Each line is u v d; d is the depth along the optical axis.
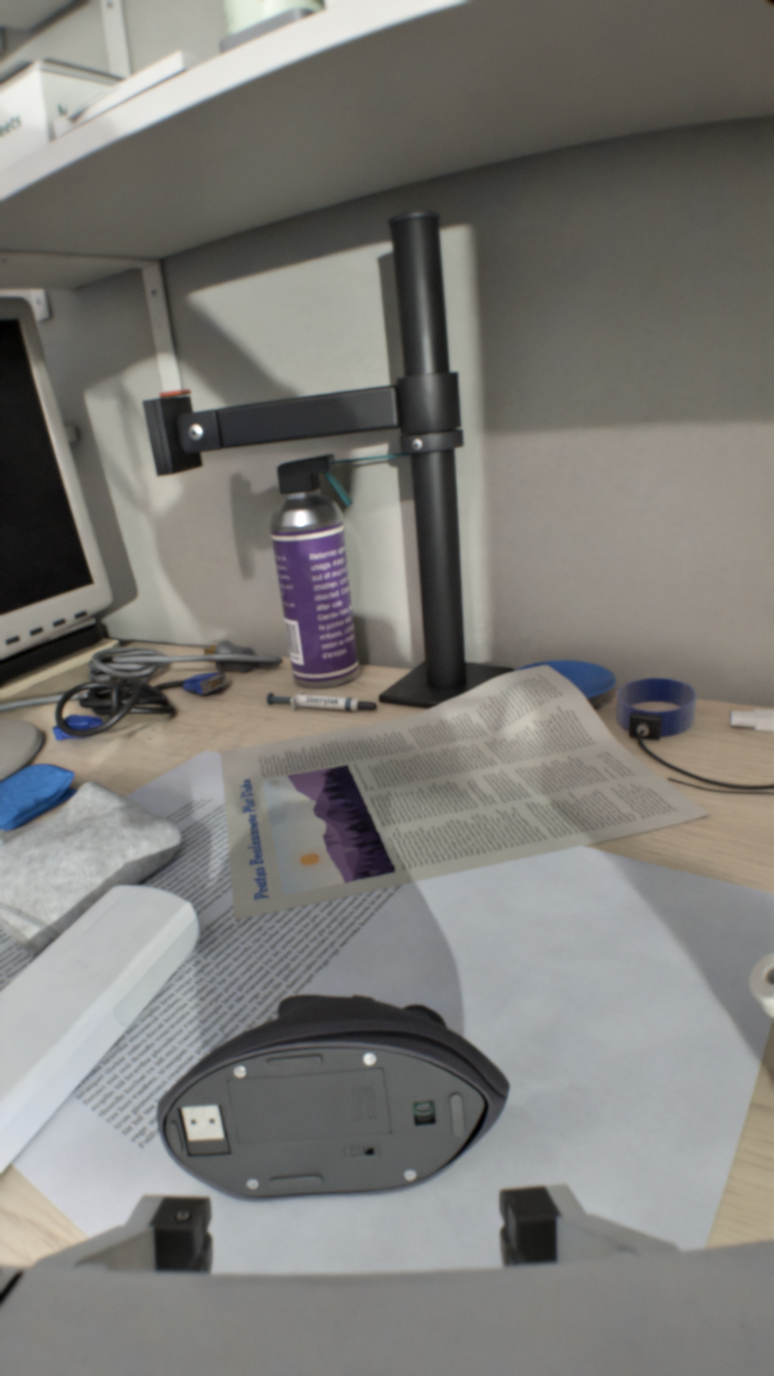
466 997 0.315
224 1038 0.309
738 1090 0.253
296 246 0.602
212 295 0.667
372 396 0.536
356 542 0.697
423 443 0.533
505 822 0.435
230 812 0.485
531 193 0.490
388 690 0.633
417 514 0.569
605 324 0.504
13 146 0.416
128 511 0.847
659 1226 0.213
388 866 0.408
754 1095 0.251
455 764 0.510
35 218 0.479
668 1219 0.215
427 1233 0.223
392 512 0.663
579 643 0.618
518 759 0.506
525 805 0.450
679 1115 0.248
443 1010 0.310
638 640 0.590
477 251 0.528
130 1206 0.242
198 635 0.870
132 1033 0.317
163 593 0.873
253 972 0.345
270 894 0.398
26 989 0.310
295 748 0.565
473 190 0.510
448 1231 0.223
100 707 0.631
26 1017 0.295
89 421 0.821
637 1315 0.088
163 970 0.337
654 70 0.329
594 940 0.336
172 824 0.437
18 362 0.624
